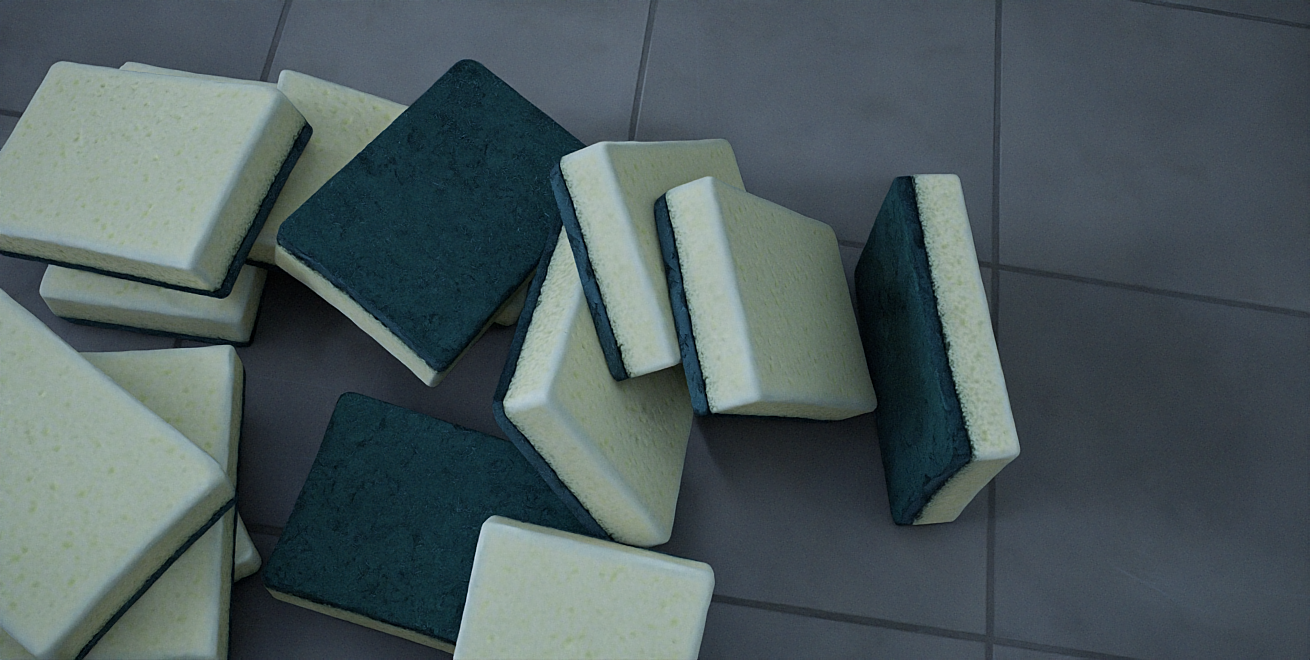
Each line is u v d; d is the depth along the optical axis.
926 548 0.609
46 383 0.512
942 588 0.602
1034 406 0.646
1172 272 0.686
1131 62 0.746
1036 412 0.645
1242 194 0.712
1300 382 0.664
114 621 0.501
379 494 0.568
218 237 0.549
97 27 0.699
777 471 0.620
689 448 0.621
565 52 0.717
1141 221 0.699
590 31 0.724
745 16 0.738
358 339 0.632
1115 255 0.688
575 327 0.517
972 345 0.549
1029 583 0.606
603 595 0.508
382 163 0.584
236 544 0.553
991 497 0.623
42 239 0.569
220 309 0.599
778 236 0.564
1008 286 0.675
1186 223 0.701
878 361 0.624
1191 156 0.720
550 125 0.621
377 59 0.705
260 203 0.570
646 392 0.553
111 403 0.510
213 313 0.599
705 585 0.508
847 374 0.591
